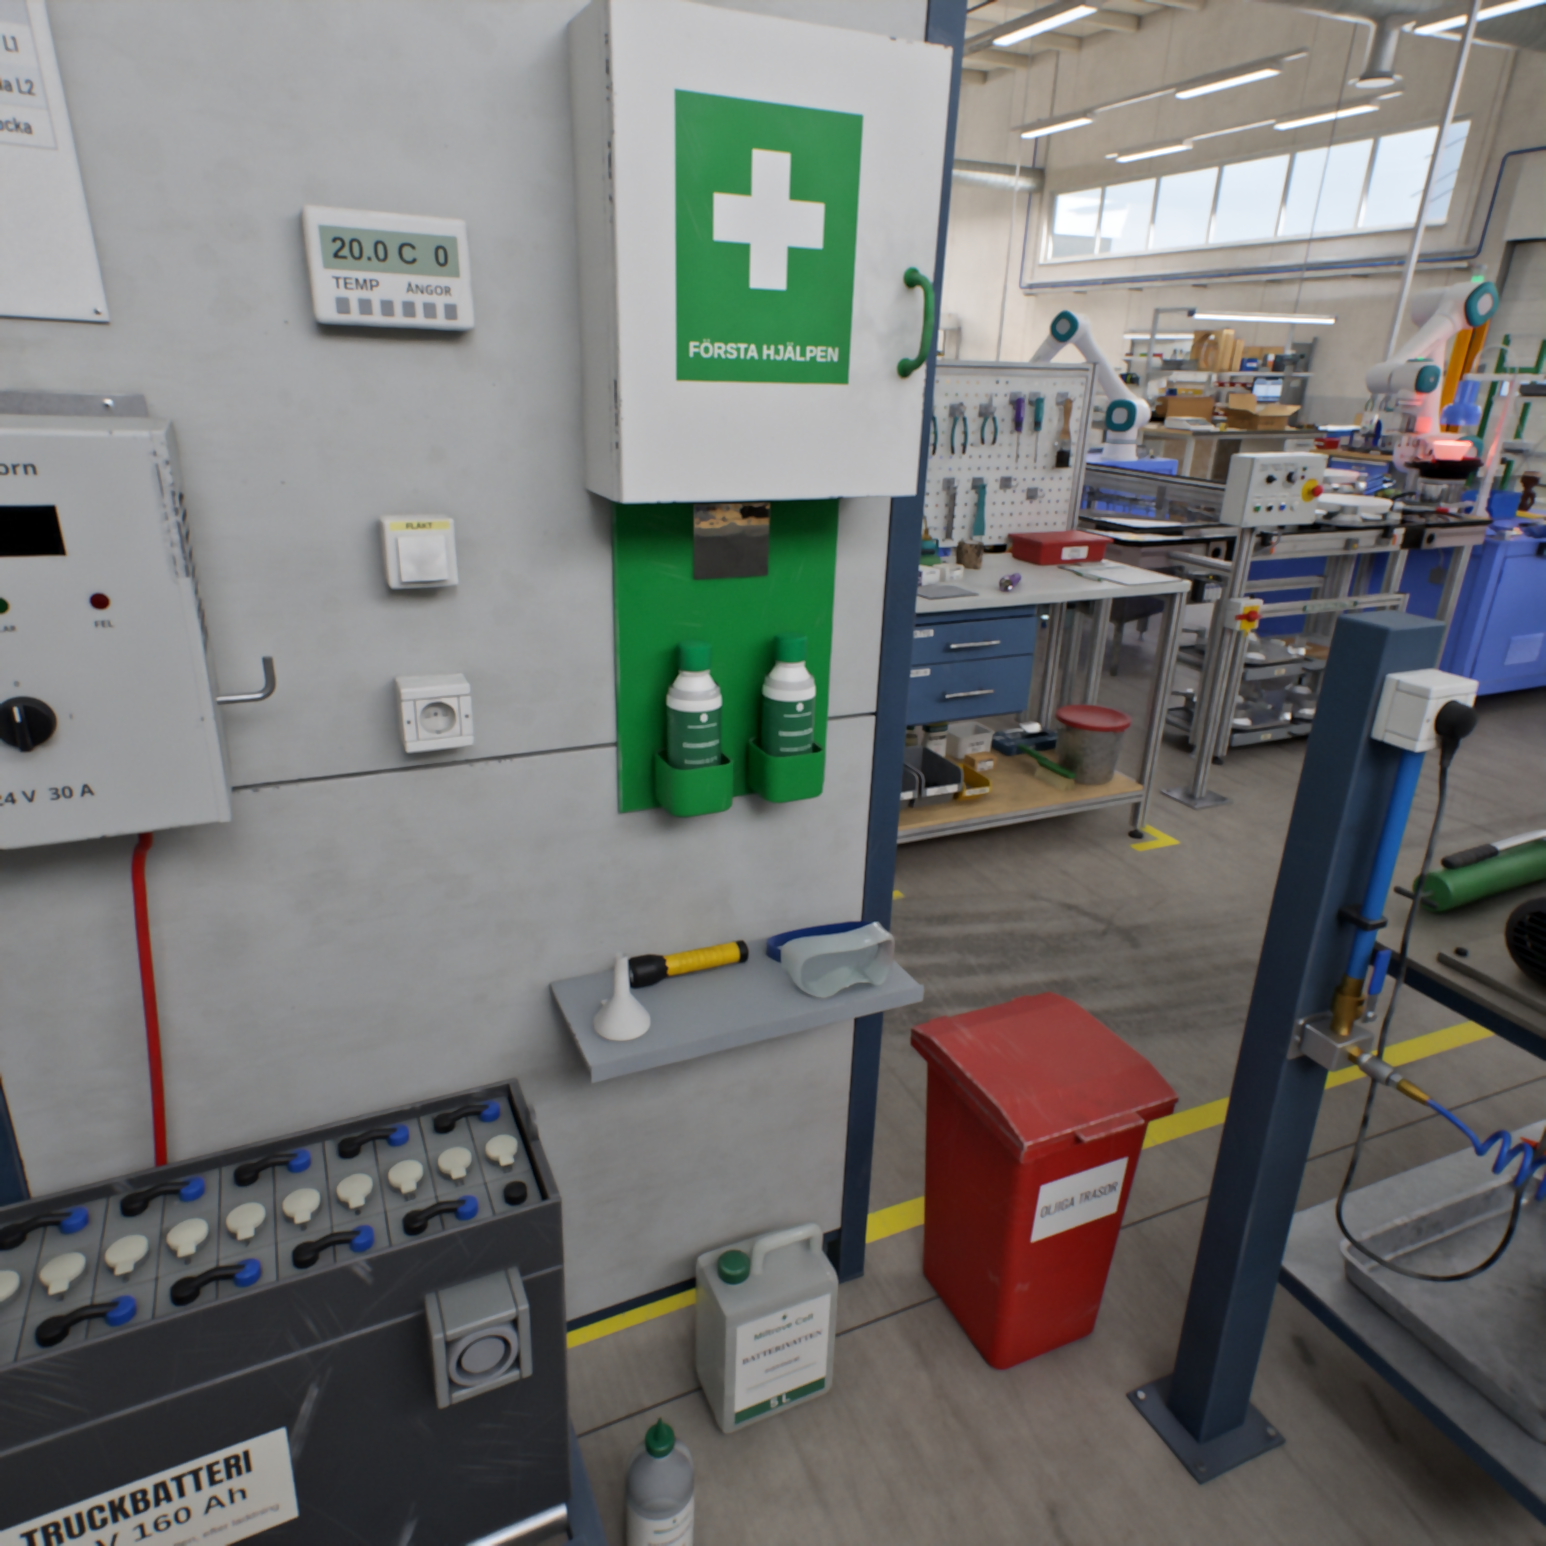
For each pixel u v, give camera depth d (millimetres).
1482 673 5021
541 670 1294
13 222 958
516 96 1086
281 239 1044
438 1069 1421
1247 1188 1484
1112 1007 2729
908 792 3291
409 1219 1092
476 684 1267
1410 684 1189
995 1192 1641
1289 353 11368
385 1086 1397
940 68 1112
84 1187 1122
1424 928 1458
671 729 1326
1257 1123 1453
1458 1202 1745
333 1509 1131
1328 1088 2460
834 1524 1519
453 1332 1049
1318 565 5562
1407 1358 1528
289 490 1118
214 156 1003
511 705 1293
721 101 1035
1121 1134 1634
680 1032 1346
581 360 1189
